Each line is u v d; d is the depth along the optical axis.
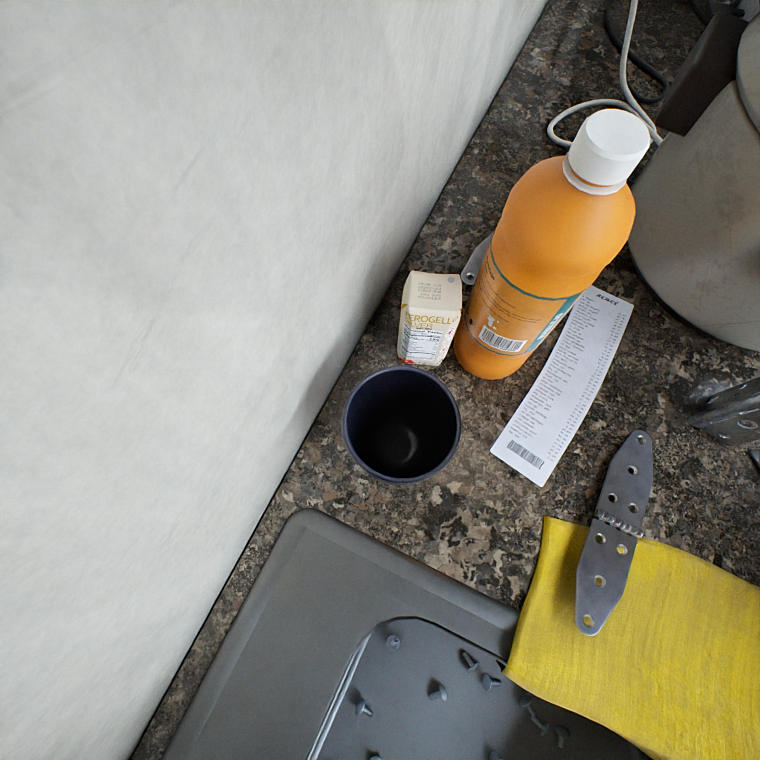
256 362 0.223
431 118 0.323
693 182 0.330
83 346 0.115
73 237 0.099
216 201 0.140
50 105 0.083
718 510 0.363
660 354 0.411
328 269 0.261
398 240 0.392
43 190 0.089
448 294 0.310
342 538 0.350
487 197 0.473
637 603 0.338
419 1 0.216
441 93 0.319
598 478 0.372
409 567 0.343
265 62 0.133
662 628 0.332
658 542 0.354
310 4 0.141
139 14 0.091
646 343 0.415
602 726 0.453
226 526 0.288
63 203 0.094
